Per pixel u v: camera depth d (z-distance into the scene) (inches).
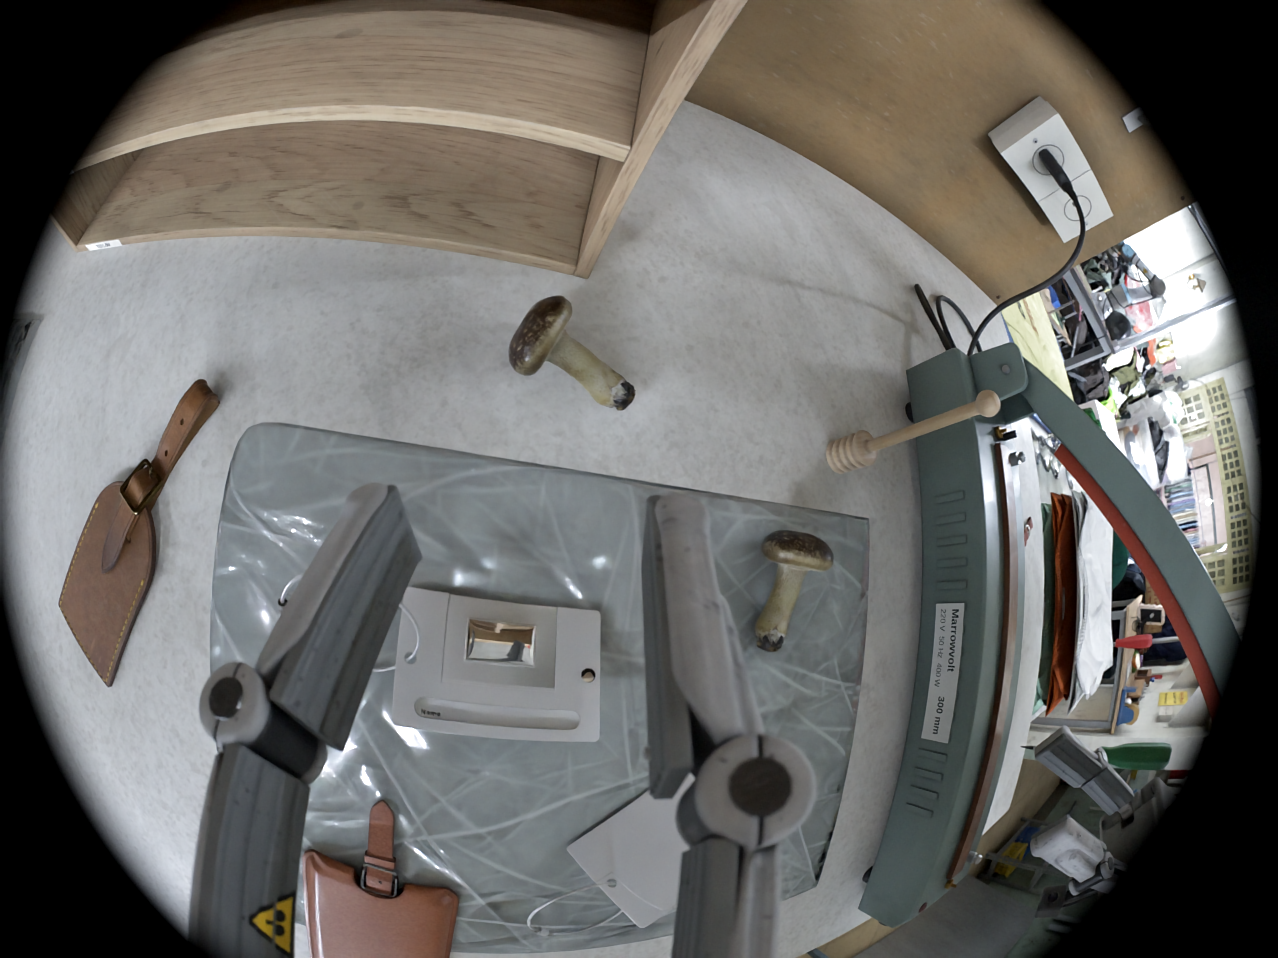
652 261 8.95
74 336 3.66
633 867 5.62
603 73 5.41
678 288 9.02
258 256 5.96
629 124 5.22
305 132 6.31
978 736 7.01
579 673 6.44
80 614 3.17
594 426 7.74
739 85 10.61
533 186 7.99
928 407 10.12
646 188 9.44
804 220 11.46
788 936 6.76
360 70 3.89
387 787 5.28
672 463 8.12
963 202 12.62
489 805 5.78
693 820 1.98
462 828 5.51
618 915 5.85
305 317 6.23
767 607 7.81
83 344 3.84
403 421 6.62
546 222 7.90
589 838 6.03
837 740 8.27
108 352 4.24
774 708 7.88
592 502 7.46
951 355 9.37
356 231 6.52
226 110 2.96
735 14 2.77
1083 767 4.51
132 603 3.90
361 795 5.07
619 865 5.65
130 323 4.54
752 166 11.30
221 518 5.16
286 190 6.03
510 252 7.52
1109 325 69.08
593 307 8.21
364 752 5.31
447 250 7.36
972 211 12.86
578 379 7.39
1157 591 3.89
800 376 9.74
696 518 3.50
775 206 11.09
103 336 4.16
